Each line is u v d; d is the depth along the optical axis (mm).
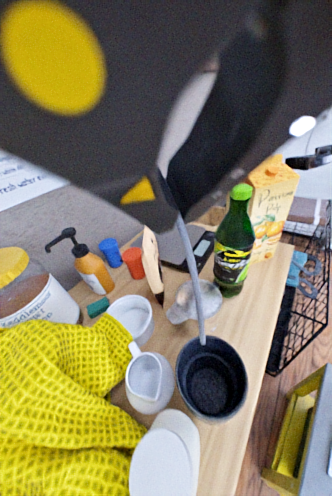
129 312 360
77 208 416
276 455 665
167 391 222
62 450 177
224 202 1322
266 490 686
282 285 366
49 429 167
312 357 992
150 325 308
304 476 430
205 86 698
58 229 394
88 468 166
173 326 331
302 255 749
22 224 337
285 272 389
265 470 680
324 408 513
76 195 405
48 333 198
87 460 169
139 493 107
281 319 1161
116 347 272
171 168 77
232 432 217
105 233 503
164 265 459
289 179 297
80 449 182
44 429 164
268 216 336
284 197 318
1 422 147
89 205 439
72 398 188
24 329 205
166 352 298
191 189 71
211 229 553
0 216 308
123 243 574
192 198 71
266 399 885
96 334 242
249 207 320
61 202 383
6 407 151
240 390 197
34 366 172
